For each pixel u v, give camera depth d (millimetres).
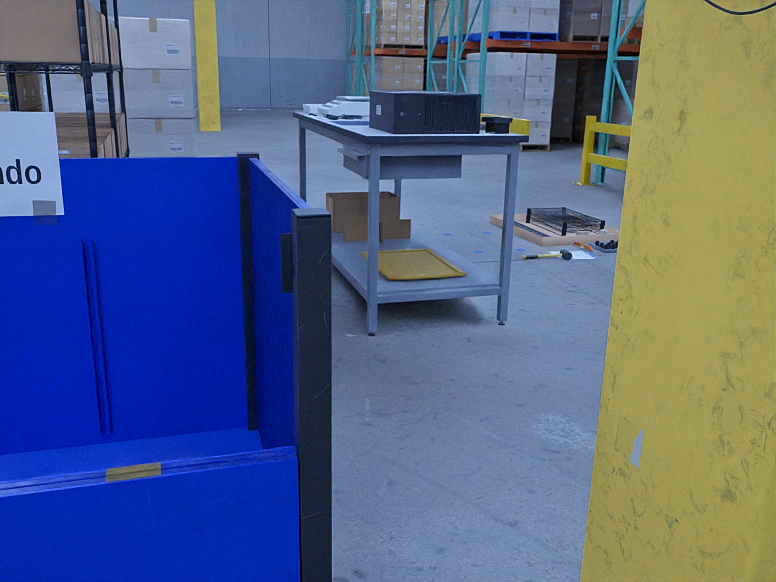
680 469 1075
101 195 1699
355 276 3575
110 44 3601
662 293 1089
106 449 1835
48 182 1658
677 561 1095
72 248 1713
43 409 1798
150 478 1066
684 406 1058
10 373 1751
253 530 1139
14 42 2279
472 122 3231
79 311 1757
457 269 3658
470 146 3230
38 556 1050
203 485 1093
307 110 4556
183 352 1860
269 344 1595
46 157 1642
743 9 905
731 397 967
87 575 1080
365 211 4542
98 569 1082
